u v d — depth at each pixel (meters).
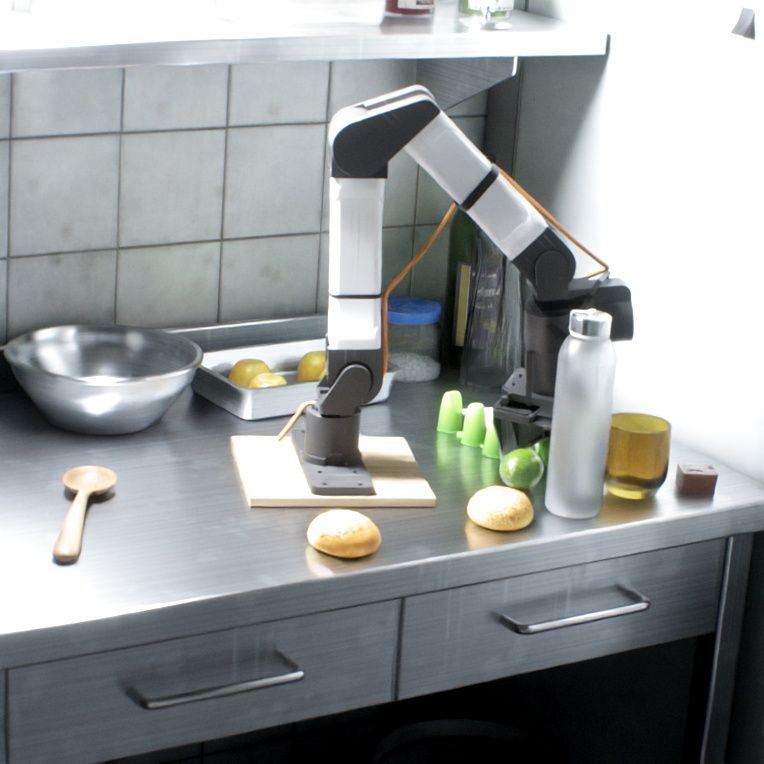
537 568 2.331
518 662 2.400
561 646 2.430
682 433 2.684
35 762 2.083
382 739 2.739
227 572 2.168
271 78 2.754
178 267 2.766
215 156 2.745
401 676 2.311
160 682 2.137
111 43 2.321
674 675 2.757
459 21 2.652
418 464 2.527
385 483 2.419
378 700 2.304
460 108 2.934
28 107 2.577
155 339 2.673
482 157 2.351
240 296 2.833
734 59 2.409
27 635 1.998
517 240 2.364
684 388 2.669
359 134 2.293
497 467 2.538
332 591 2.184
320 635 2.232
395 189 2.917
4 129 2.568
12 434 2.518
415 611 2.293
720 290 2.589
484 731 2.813
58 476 2.395
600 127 2.744
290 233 2.846
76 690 2.084
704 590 2.532
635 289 2.726
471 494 2.443
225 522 2.300
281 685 2.224
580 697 2.937
